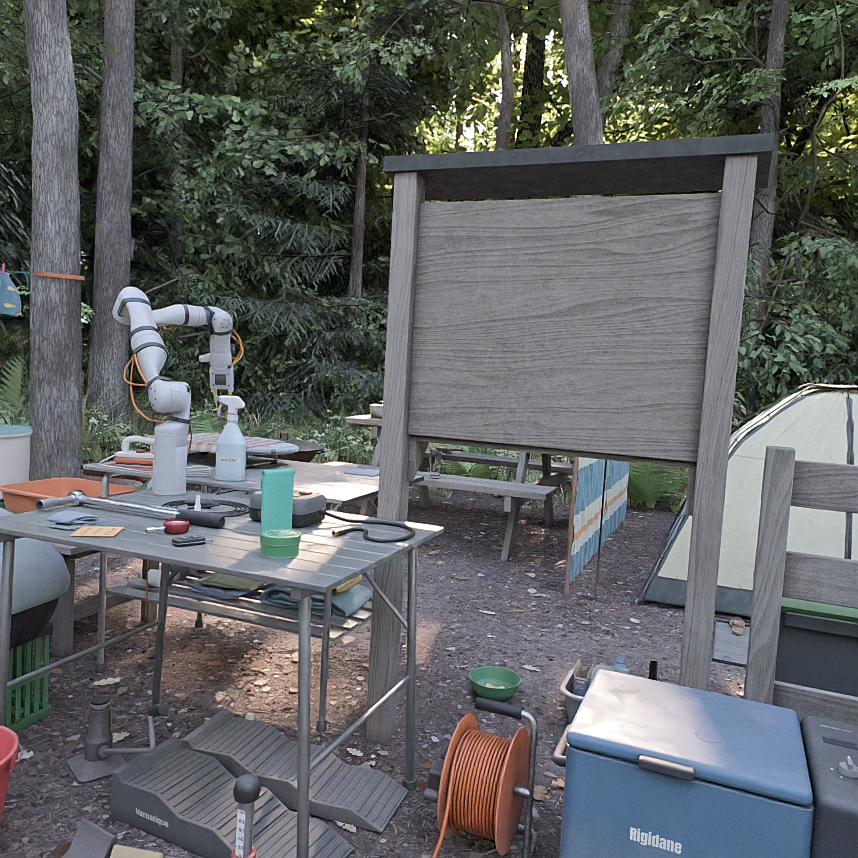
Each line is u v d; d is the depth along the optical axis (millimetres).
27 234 6370
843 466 1740
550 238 1992
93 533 1695
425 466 5818
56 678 2549
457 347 2108
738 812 1397
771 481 1742
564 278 1984
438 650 2963
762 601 1764
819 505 1763
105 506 1945
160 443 2188
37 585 2034
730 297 1808
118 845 1578
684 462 1916
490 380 2077
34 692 2248
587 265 1960
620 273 1930
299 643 1476
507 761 1651
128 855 1564
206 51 11415
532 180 2071
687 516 3774
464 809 1677
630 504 6358
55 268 4814
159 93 9147
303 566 1534
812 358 10701
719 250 1812
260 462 2834
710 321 1829
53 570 2103
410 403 2172
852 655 1850
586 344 1972
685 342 1880
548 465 5210
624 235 1921
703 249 1853
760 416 4607
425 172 2095
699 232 1854
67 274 4831
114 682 2536
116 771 1817
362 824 1825
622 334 1936
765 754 1474
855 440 3744
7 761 1602
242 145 8216
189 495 2216
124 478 5418
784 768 1426
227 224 8682
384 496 2188
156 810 1756
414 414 2170
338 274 10215
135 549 1594
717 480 1842
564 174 2006
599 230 1944
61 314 4853
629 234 1916
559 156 1932
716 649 3166
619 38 9385
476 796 1666
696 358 1873
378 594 2213
